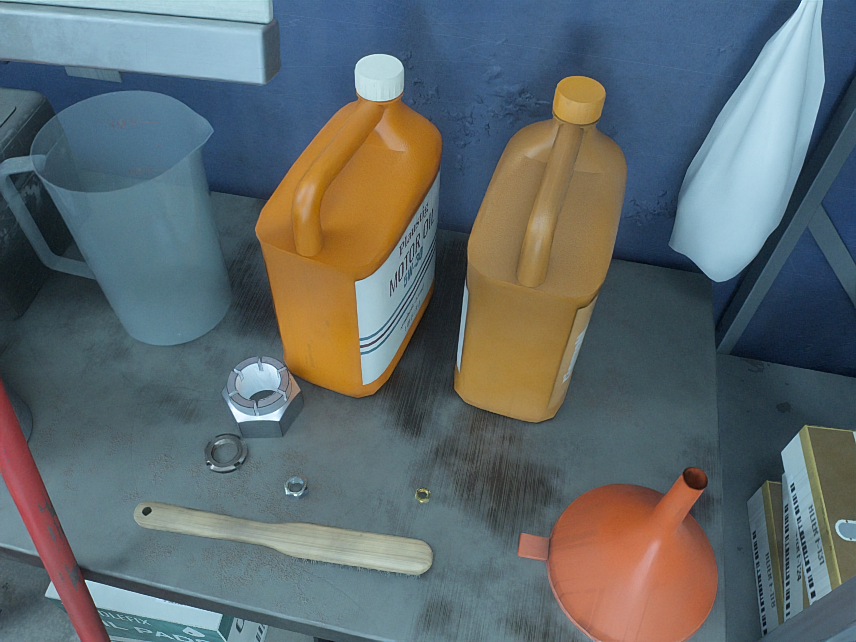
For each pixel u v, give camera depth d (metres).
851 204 0.782
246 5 0.301
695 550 0.591
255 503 0.681
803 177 0.743
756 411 0.935
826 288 0.885
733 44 0.674
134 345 0.790
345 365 0.708
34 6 0.312
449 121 0.812
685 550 0.576
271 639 1.462
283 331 0.709
